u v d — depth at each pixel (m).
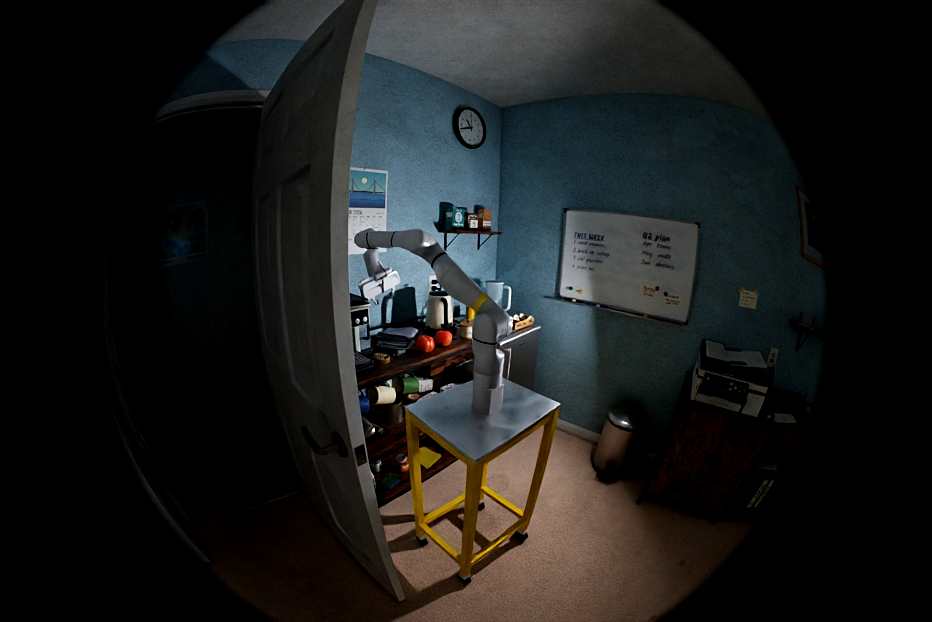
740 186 1.066
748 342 1.185
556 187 1.904
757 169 0.935
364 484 0.610
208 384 1.971
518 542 1.207
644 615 0.532
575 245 1.885
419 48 1.171
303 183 0.560
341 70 0.392
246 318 2.213
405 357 1.360
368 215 1.470
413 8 0.791
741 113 0.862
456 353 1.502
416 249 1.060
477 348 0.915
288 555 0.934
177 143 1.286
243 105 0.851
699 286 1.387
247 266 2.141
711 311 1.351
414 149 1.579
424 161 1.652
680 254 1.429
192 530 0.729
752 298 1.143
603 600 0.753
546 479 1.664
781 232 0.913
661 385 1.622
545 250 2.056
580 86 1.471
